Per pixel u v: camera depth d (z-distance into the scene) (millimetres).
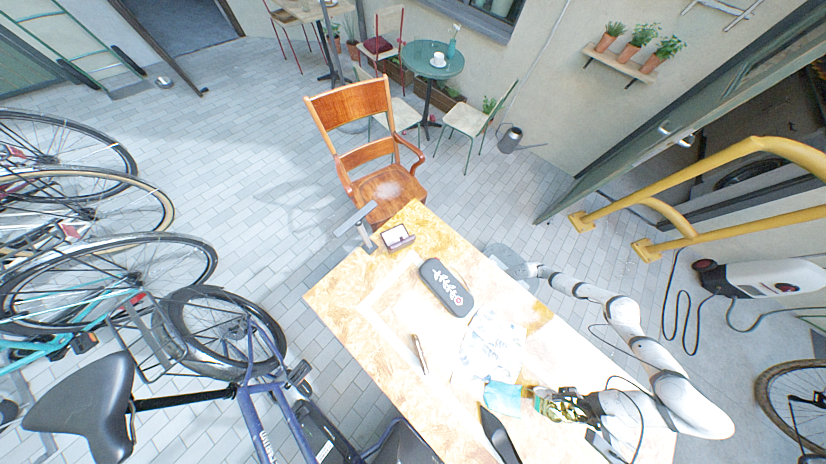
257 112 2156
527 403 698
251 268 1482
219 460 1060
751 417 1411
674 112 1337
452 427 649
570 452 654
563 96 1805
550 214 1705
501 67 1959
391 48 2123
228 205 1672
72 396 458
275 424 1142
